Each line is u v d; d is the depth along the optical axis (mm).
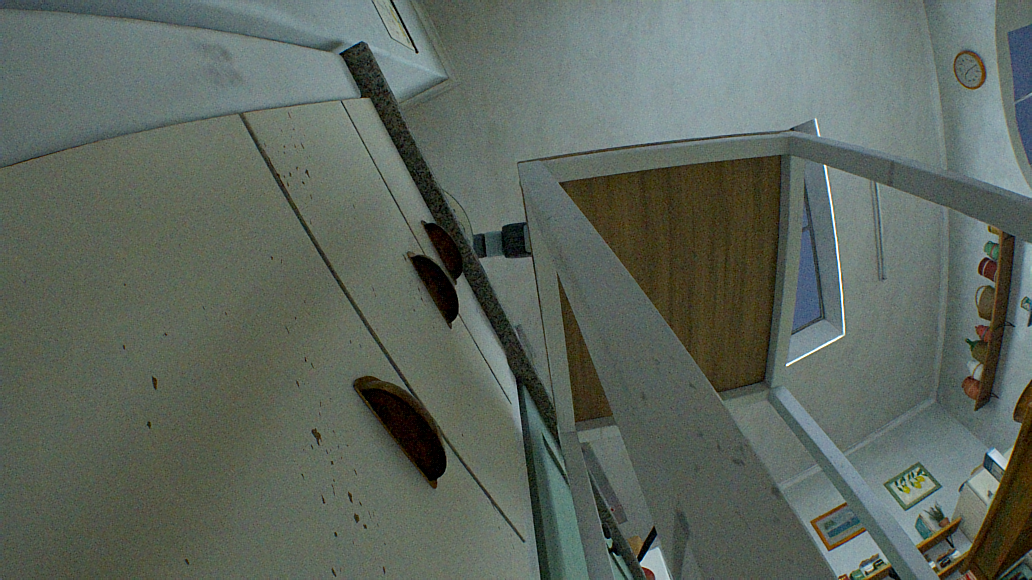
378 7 1011
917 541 3093
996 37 1905
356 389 282
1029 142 3244
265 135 293
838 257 3311
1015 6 2342
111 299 133
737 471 111
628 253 651
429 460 334
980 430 3376
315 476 208
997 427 3100
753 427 3995
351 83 590
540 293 639
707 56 2646
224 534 140
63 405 101
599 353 194
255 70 324
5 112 105
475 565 325
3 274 92
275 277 247
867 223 3193
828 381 3850
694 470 115
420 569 254
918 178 352
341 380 272
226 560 135
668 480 114
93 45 156
